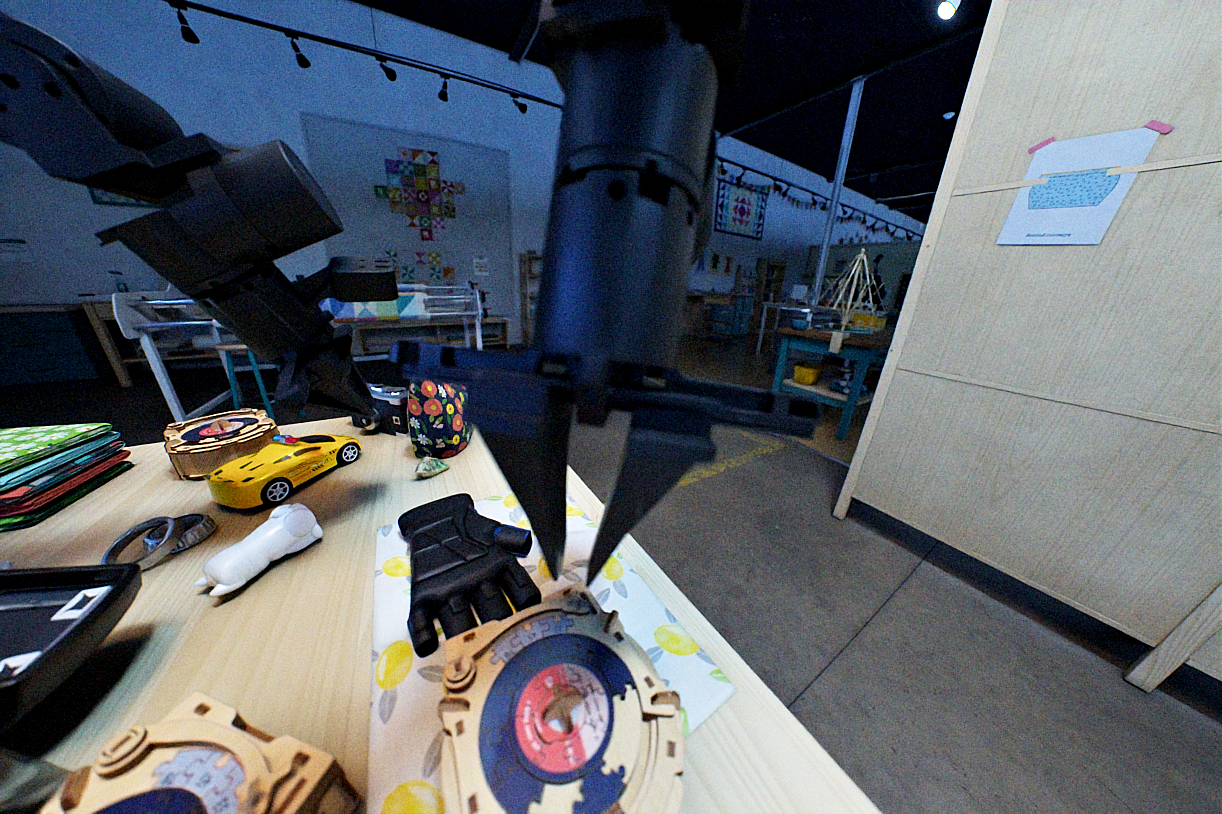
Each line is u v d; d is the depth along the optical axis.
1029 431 0.961
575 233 0.101
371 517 0.330
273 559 0.260
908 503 1.275
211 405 2.237
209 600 0.231
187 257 0.184
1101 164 0.773
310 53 3.318
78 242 2.935
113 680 0.178
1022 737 0.734
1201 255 0.679
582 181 0.098
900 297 7.265
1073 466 0.891
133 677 0.180
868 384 2.687
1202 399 0.703
